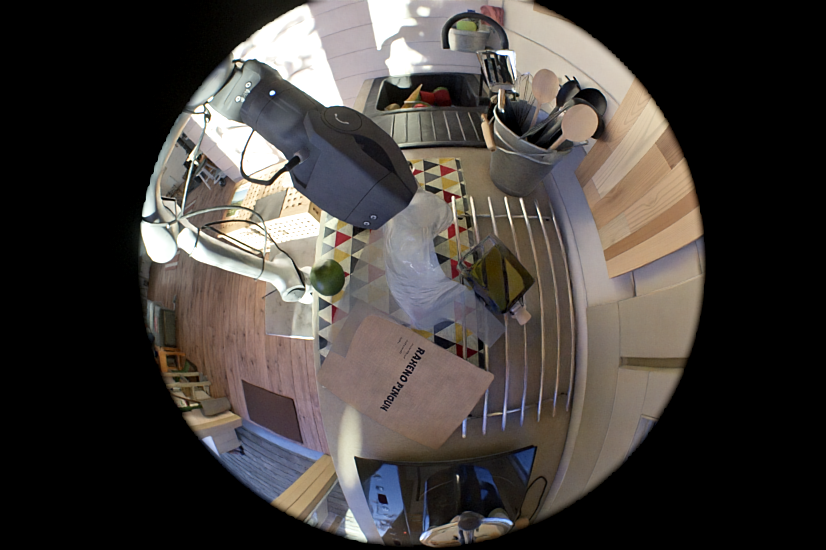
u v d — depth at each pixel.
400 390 0.336
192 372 0.984
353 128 0.141
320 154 0.133
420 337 0.364
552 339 0.348
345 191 0.162
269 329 0.505
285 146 0.135
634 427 0.085
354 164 0.136
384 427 0.317
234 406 1.021
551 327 0.356
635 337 0.161
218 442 0.554
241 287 1.371
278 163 1.131
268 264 0.357
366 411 0.325
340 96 0.761
